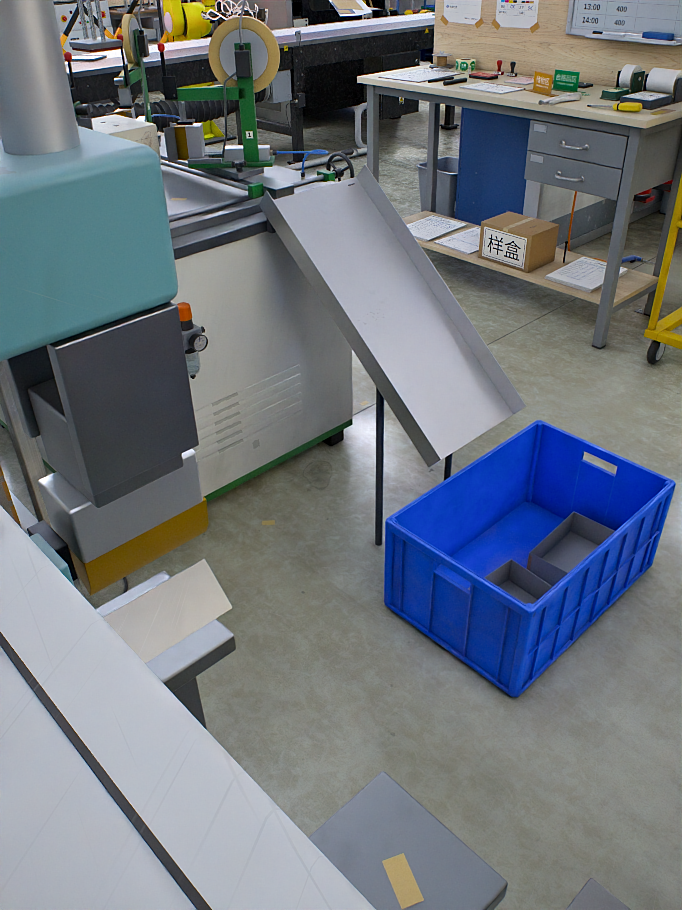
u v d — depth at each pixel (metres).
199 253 1.764
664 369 2.822
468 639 1.672
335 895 0.115
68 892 0.115
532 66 3.169
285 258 1.953
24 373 0.437
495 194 3.682
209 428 2.005
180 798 0.128
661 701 1.620
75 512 0.434
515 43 3.181
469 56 3.368
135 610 0.524
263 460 2.212
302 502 2.212
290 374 2.143
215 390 1.973
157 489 0.470
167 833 0.123
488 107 2.883
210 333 1.884
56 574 0.175
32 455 1.620
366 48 5.274
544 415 2.573
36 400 0.433
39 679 0.149
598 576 1.695
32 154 0.344
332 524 2.128
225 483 2.142
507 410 1.905
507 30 3.182
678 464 2.327
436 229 3.583
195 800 0.128
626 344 2.994
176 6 5.415
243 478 2.185
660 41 2.686
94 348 0.373
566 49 3.030
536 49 3.124
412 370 1.814
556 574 1.861
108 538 0.459
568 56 3.036
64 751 0.136
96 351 0.374
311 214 1.854
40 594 0.169
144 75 2.257
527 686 1.641
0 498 1.695
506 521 2.102
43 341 0.353
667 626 1.793
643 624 1.800
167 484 0.474
